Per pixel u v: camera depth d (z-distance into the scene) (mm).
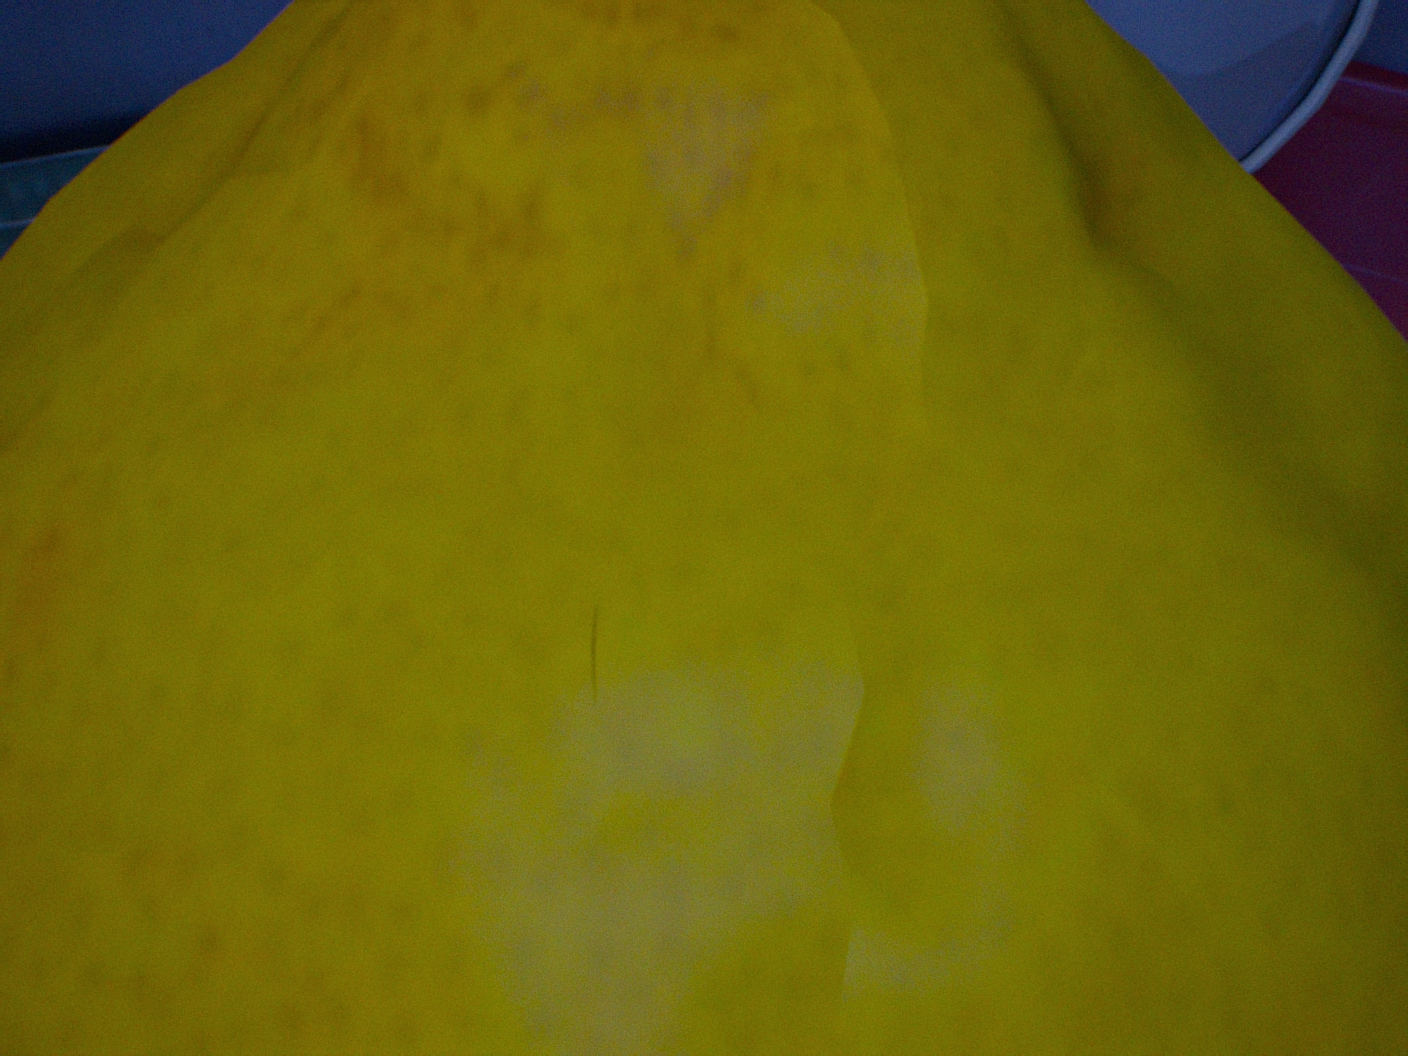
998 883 84
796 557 85
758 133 89
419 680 85
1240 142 315
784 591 85
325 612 86
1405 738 89
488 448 87
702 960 83
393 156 90
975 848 84
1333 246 369
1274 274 97
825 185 89
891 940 83
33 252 103
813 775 84
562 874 83
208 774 86
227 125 97
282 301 91
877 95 90
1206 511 88
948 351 88
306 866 84
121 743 87
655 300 88
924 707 85
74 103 410
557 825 83
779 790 84
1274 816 86
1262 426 92
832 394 87
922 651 85
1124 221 95
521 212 89
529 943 83
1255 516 89
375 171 91
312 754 85
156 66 405
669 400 87
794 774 84
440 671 85
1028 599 86
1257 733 87
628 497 86
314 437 88
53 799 88
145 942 85
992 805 84
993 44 92
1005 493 87
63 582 89
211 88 100
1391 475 95
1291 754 87
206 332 91
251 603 87
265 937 84
